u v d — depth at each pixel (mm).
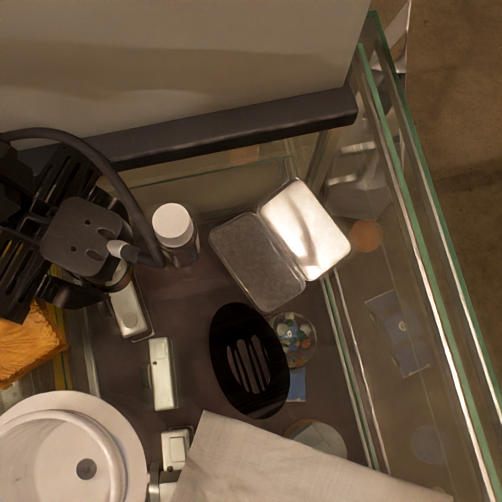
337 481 504
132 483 425
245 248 551
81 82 469
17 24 389
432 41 1721
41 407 433
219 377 504
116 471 394
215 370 506
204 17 425
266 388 503
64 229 383
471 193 1600
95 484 500
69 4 382
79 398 438
